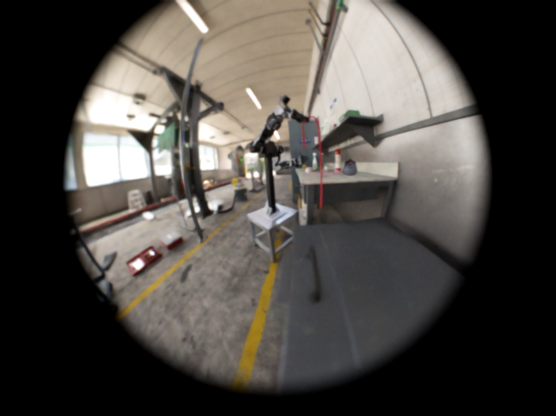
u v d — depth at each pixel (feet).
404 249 0.517
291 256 0.943
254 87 7.471
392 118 1.108
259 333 0.781
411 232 0.814
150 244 2.395
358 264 0.629
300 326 0.281
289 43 3.164
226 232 4.508
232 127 16.559
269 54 4.005
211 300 1.321
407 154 0.963
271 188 3.221
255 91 8.104
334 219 3.810
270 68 5.332
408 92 0.576
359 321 0.200
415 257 0.365
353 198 1.661
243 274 2.301
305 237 1.238
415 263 0.320
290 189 13.097
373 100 1.437
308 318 0.325
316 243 1.091
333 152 4.764
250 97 9.001
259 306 1.385
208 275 2.044
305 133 6.993
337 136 2.990
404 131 0.924
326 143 4.210
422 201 0.699
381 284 0.358
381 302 0.240
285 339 0.210
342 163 3.762
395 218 1.241
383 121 1.366
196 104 4.940
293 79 6.676
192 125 5.040
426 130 0.522
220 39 2.249
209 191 15.131
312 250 0.816
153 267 1.494
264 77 6.296
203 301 1.229
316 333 0.220
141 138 5.874
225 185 20.025
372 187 1.425
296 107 11.875
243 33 2.245
